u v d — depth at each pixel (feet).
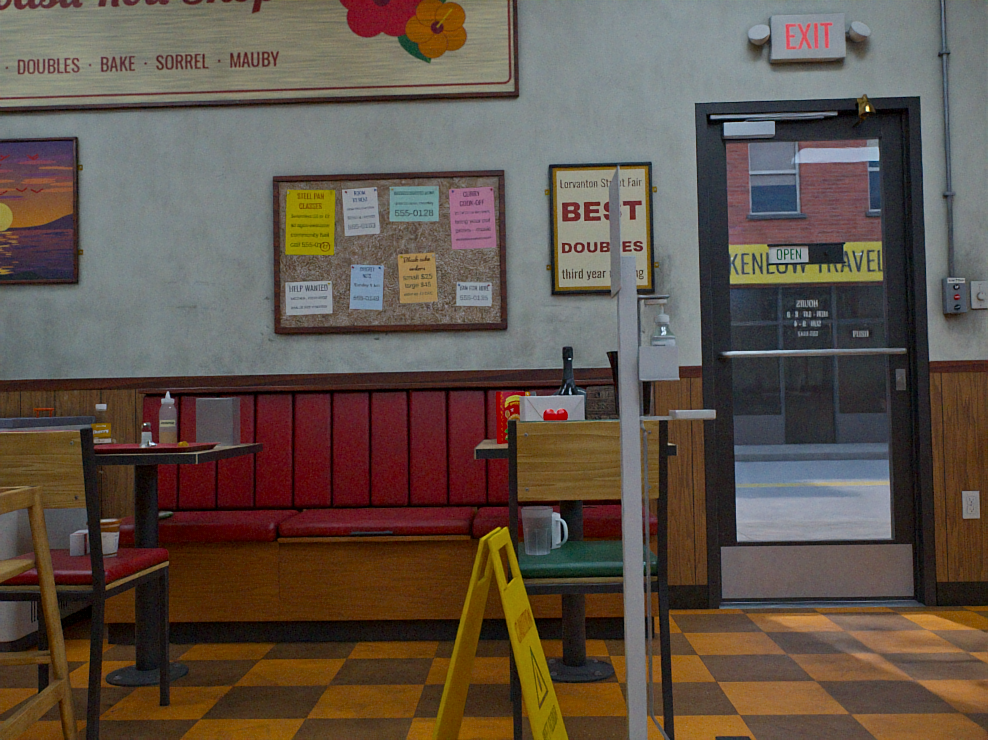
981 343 12.685
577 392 9.838
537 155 12.973
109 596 7.952
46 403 13.102
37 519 7.417
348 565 11.203
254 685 9.614
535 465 7.614
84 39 13.204
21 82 13.216
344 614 11.187
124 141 13.181
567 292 12.837
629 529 6.528
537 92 13.001
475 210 12.927
